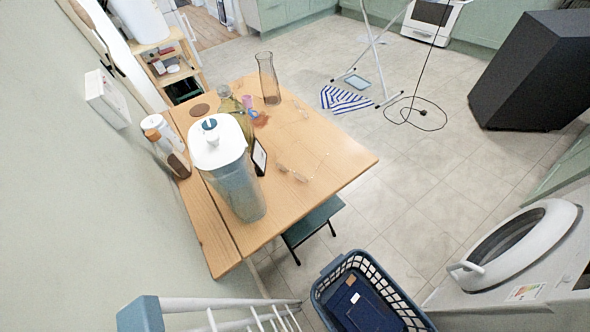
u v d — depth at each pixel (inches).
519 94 53.29
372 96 80.37
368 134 68.27
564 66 46.66
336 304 37.69
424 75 85.41
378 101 78.15
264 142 29.91
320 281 35.95
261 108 34.97
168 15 87.38
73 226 8.33
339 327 38.66
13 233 6.19
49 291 6.20
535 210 29.41
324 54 105.35
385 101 76.27
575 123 62.44
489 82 61.61
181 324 11.20
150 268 11.49
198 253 19.95
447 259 43.85
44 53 14.27
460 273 29.74
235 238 21.63
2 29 11.41
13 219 6.41
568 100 52.21
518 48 52.63
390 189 55.21
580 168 34.15
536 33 48.14
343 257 37.36
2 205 6.35
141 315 7.02
